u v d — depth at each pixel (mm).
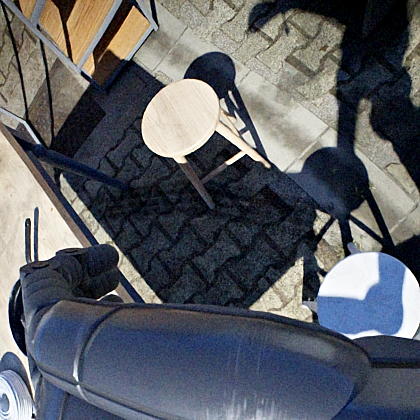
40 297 64
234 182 1310
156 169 1426
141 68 1418
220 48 1270
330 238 1209
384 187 1114
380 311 760
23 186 711
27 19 1055
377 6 957
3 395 772
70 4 1223
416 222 1087
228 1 1231
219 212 1342
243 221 1313
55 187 843
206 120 861
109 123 1503
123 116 1468
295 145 1212
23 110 1732
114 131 1493
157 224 1450
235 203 1318
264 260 1298
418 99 1024
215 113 849
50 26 1274
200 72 1313
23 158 719
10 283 754
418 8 999
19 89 1726
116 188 1511
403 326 741
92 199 1572
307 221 1226
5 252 754
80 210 1604
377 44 1052
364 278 766
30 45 1659
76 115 1582
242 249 1326
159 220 1441
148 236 1472
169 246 1437
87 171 1187
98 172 1255
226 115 1131
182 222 1403
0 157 739
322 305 805
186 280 1421
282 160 1235
